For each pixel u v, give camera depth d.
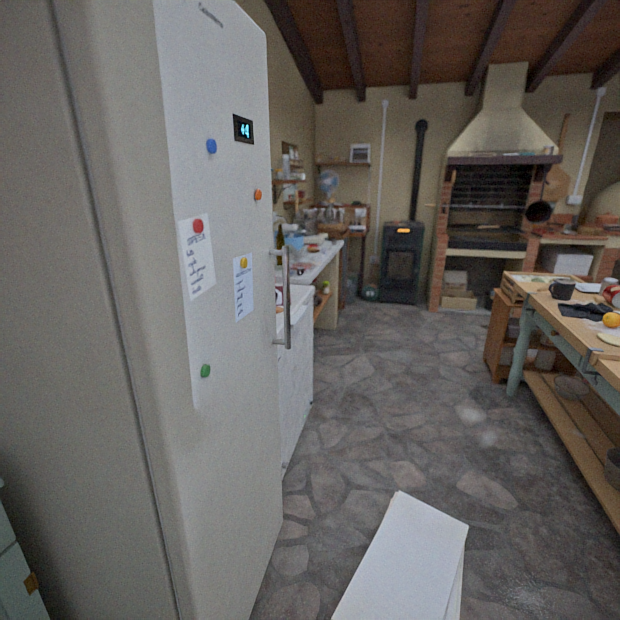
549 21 2.725
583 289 2.009
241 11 0.751
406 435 2.034
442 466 1.812
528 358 2.728
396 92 3.857
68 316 0.576
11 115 0.477
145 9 0.486
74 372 0.619
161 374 0.587
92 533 0.785
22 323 0.611
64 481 0.744
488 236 3.992
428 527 1.406
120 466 0.676
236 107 0.765
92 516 0.761
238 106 0.774
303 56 3.197
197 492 0.740
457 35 2.950
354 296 4.178
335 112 4.082
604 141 4.113
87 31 0.413
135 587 0.816
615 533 1.467
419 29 2.702
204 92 0.641
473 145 3.350
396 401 2.341
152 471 0.658
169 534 0.709
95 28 0.414
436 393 2.425
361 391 2.454
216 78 0.677
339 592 1.264
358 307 4.039
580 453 1.635
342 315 3.802
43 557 0.886
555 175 3.699
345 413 2.224
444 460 1.851
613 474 1.441
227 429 0.859
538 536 1.456
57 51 0.435
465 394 2.415
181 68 0.572
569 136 3.590
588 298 1.849
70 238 0.521
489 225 3.876
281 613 1.202
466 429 2.080
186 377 0.662
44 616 0.810
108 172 0.467
